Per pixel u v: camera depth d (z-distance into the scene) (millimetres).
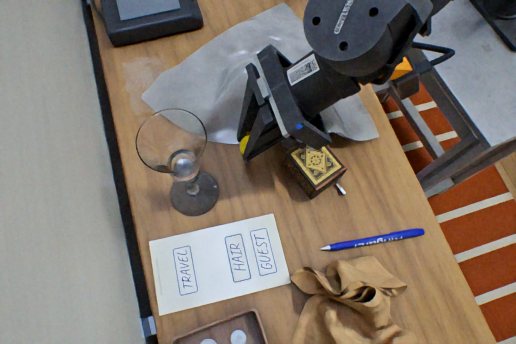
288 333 416
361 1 238
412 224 467
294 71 338
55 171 325
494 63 633
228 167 484
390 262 449
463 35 652
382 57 271
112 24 517
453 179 1210
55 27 445
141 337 437
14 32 322
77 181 372
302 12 583
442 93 635
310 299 419
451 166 683
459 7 675
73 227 329
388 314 377
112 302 374
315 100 337
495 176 1369
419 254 454
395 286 386
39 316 235
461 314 430
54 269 272
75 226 335
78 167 387
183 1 537
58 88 393
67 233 313
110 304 366
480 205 1325
